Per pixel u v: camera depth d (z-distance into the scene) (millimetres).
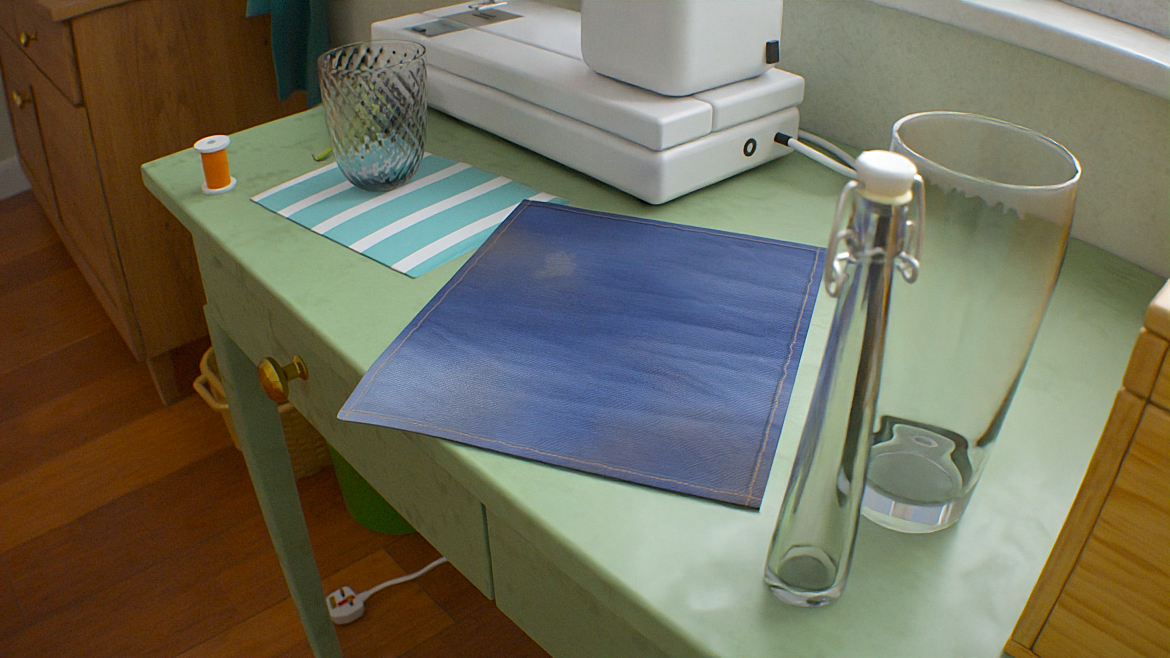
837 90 782
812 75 795
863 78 756
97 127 1307
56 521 1363
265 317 675
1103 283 592
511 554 495
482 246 614
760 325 537
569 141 694
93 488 1439
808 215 665
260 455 907
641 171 647
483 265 593
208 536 1366
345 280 581
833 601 365
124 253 1434
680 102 646
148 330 1526
